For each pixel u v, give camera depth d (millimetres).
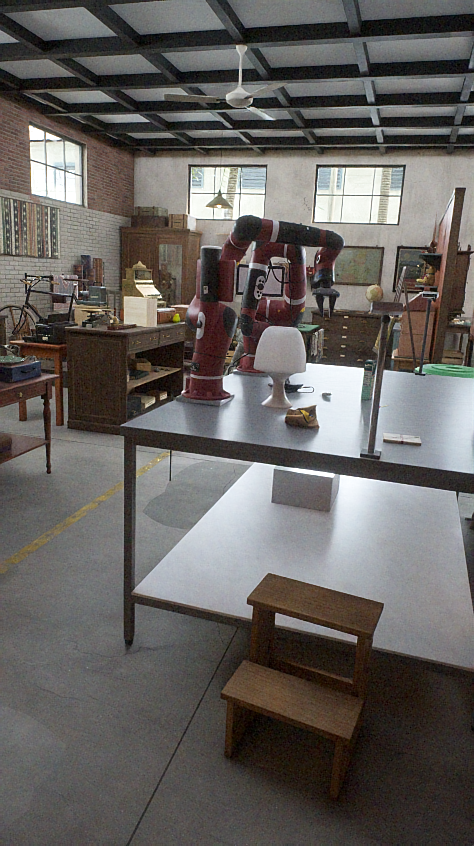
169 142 9214
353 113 7317
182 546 2546
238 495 3164
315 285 2673
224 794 1611
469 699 2029
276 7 4532
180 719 1871
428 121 7276
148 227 9753
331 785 1601
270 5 4504
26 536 3067
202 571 2343
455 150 8790
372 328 9024
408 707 1976
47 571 2729
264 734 1828
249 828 1516
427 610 2147
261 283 2753
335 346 9246
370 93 6173
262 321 3013
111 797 1584
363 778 1686
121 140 9425
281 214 9715
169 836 1483
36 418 5403
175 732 1818
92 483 3862
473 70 5360
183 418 2151
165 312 5989
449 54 5282
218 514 2902
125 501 2087
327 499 2988
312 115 7503
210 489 3861
